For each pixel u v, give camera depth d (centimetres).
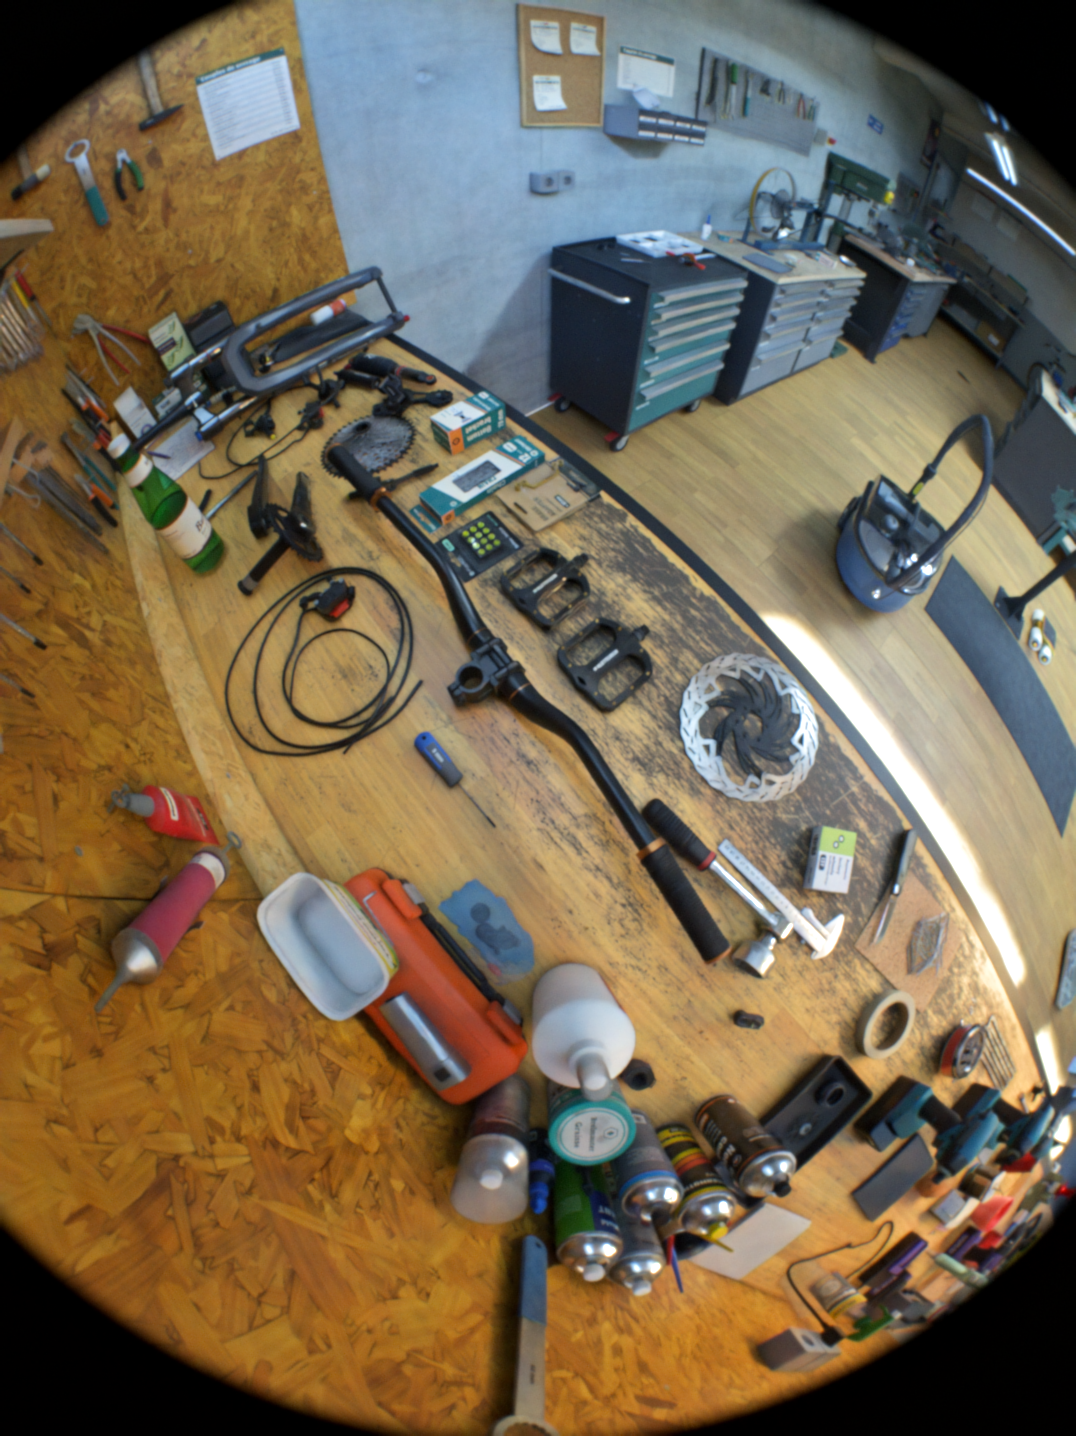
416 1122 32.8
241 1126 17.2
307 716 62.4
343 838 57.0
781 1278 26.3
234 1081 20.2
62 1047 10.3
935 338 279.3
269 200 58.7
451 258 108.2
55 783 22.5
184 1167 10.9
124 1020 16.0
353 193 71.1
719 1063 46.2
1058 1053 76.1
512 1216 27.0
